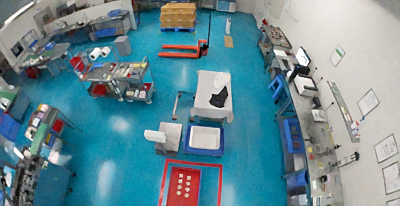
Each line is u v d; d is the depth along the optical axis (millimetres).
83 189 1774
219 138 2158
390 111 633
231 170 2172
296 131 2317
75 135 2361
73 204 1564
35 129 1532
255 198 1885
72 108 2748
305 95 2140
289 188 1782
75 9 5882
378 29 675
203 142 2284
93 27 4533
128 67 2409
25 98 2447
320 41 1958
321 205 1037
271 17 4141
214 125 2648
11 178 1303
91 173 1973
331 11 1495
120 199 1797
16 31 2939
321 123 1771
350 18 1121
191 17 4232
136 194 1881
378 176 634
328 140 1597
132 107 2828
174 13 4177
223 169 2183
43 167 1190
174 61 3685
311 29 2178
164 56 3787
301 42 2605
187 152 2208
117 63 2593
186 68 3528
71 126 2355
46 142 1918
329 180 1254
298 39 2715
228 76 2507
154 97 2988
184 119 2707
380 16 576
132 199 1825
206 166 2211
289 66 2581
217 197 1920
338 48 1515
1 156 1475
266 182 2028
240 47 4192
